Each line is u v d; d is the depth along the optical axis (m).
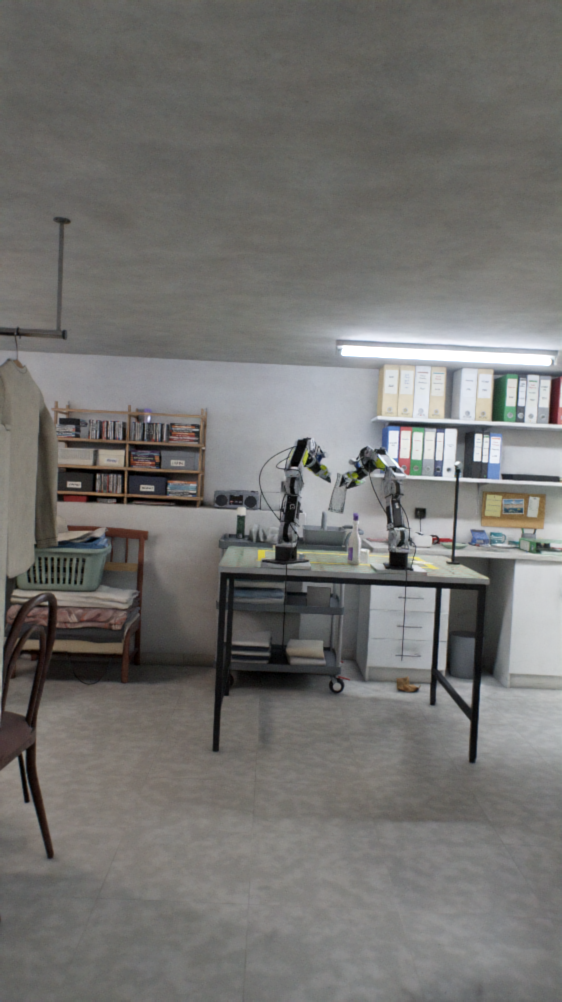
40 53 1.418
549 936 2.246
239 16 1.270
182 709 4.145
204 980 1.979
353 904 2.356
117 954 2.067
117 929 2.175
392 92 1.494
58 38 1.365
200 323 3.968
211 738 3.724
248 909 2.302
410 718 4.181
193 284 3.129
